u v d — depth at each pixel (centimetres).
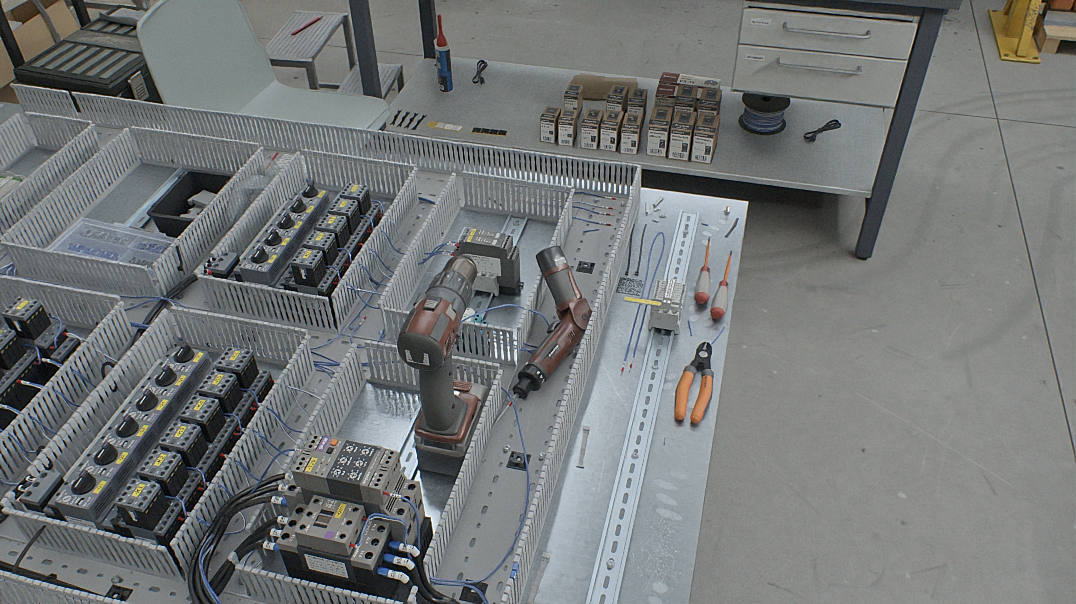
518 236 157.4
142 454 113.8
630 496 116.9
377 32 420.9
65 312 141.4
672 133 284.6
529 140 300.8
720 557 210.0
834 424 239.4
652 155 292.2
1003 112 357.9
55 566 110.4
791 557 209.7
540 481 109.2
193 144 182.9
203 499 108.0
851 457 231.1
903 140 260.2
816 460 230.6
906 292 278.4
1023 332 264.4
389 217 152.9
